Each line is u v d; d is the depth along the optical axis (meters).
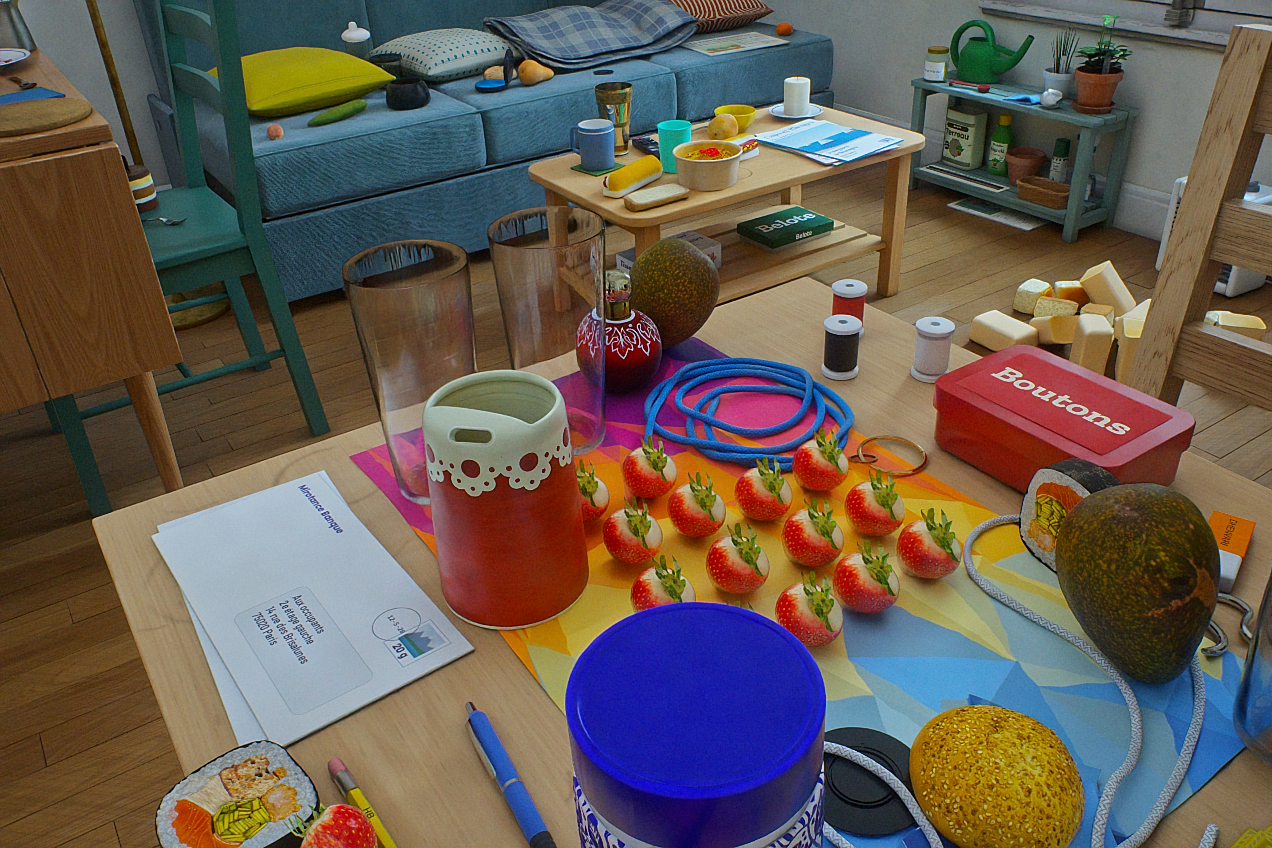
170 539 0.650
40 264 1.520
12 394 1.572
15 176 1.457
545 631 0.566
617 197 2.180
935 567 0.566
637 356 0.759
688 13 3.168
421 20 3.292
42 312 1.548
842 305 0.832
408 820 0.466
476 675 0.541
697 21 3.156
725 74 3.121
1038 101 2.874
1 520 1.972
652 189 2.152
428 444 0.532
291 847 0.440
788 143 2.423
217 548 0.640
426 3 3.283
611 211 2.122
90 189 1.517
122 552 0.645
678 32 3.171
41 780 1.433
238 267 1.953
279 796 0.454
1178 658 0.490
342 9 3.150
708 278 0.788
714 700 0.334
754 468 0.634
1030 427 0.633
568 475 0.550
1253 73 0.823
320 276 2.675
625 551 0.588
